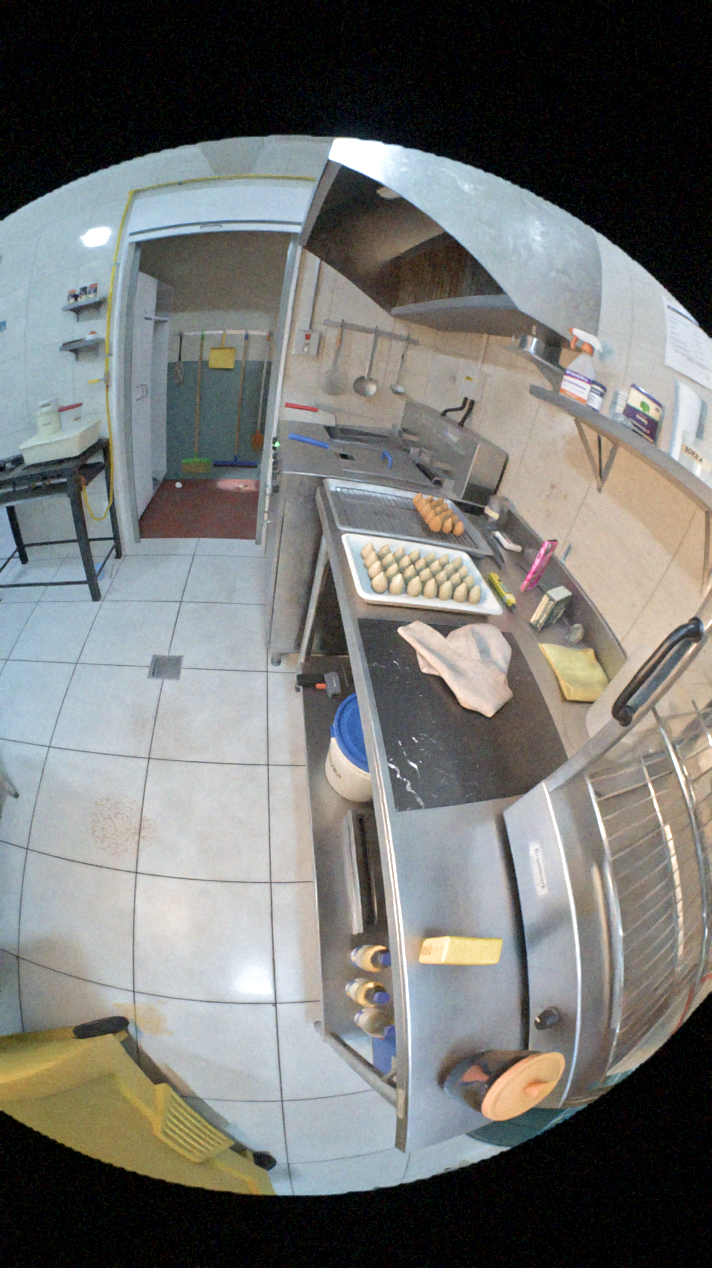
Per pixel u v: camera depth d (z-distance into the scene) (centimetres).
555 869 28.8
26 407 134.1
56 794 117.9
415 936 31.9
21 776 118.8
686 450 22.6
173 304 174.9
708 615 13.7
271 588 136.2
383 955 62.6
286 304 120.2
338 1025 64.3
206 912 100.7
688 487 23.7
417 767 46.5
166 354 209.3
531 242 20.7
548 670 62.3
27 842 102.4
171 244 123.7
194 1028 70.7
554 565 80.6
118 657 165.0
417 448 136.4
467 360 106.1
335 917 87.8
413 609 68.1
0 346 95.2
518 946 29.7
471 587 72.1
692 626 14.8
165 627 180.6
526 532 91.4
